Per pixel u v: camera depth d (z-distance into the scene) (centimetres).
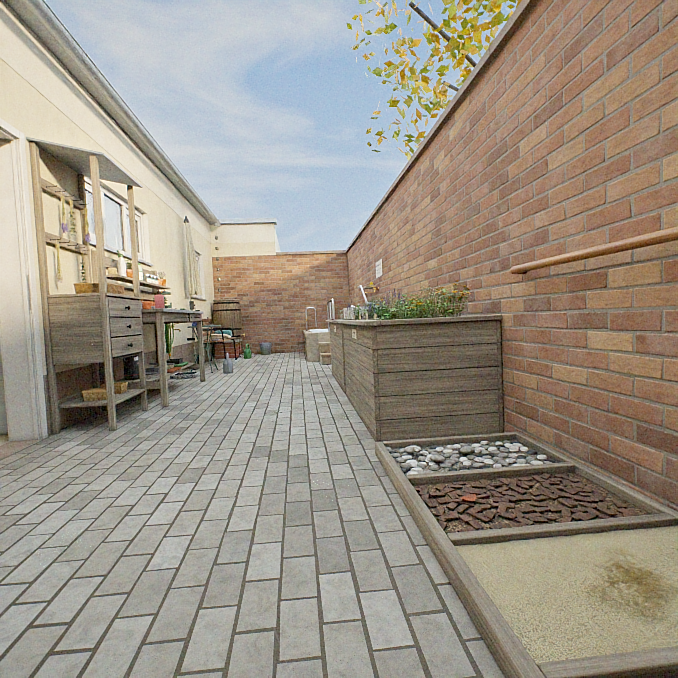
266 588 120.4
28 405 294.1
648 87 143.2
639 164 148.6
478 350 253.0
